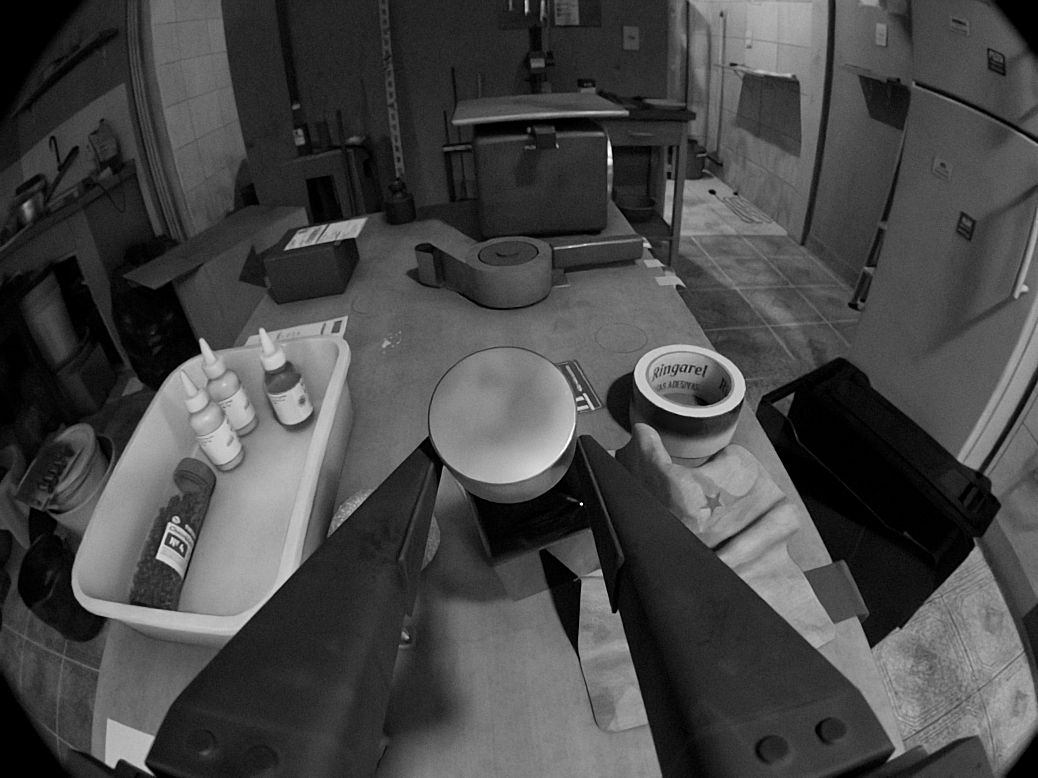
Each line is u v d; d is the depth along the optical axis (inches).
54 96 49.99
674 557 3.49
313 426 17.97
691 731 2.04
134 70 56.56
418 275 27.32
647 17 70.55
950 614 36.64
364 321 23.87
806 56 82.05
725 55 117.47
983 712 26.39
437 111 79.55
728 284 89.08
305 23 64.06
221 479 15.95
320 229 26.71
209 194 105.65
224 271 53.21
